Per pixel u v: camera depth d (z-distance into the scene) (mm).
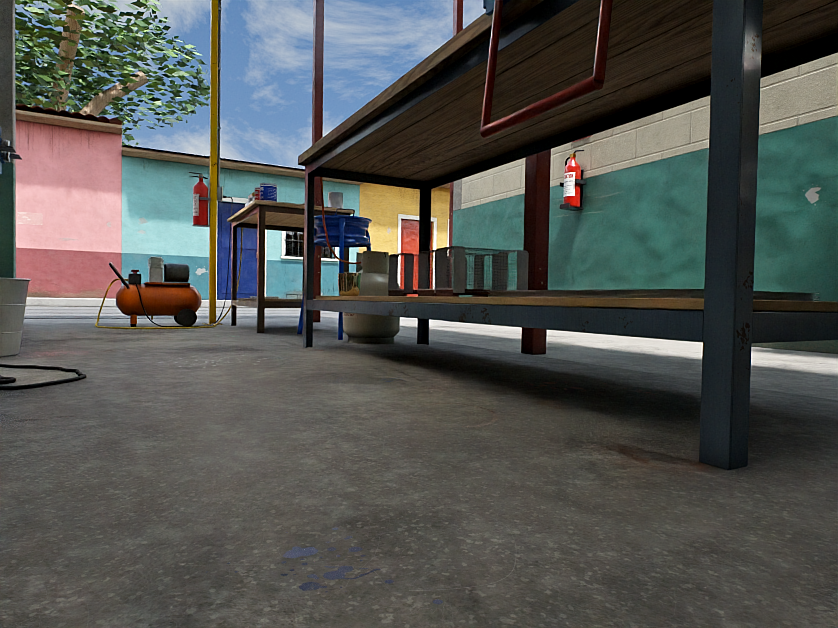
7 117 3872
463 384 1485
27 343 2464
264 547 500
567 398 1297
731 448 757
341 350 2386
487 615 398
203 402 1173
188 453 793
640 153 3639
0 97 3849
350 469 732
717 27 770
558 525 560
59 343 2490
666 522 573
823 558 497
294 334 3357
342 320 3020
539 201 2328
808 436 961
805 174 2763
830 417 1128
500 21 1108
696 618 399
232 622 384
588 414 1117
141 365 1768
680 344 3075
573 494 651
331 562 474
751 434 968
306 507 597
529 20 1124
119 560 471
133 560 472
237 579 443
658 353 2501
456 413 1104
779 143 2872
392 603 412
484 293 1723
